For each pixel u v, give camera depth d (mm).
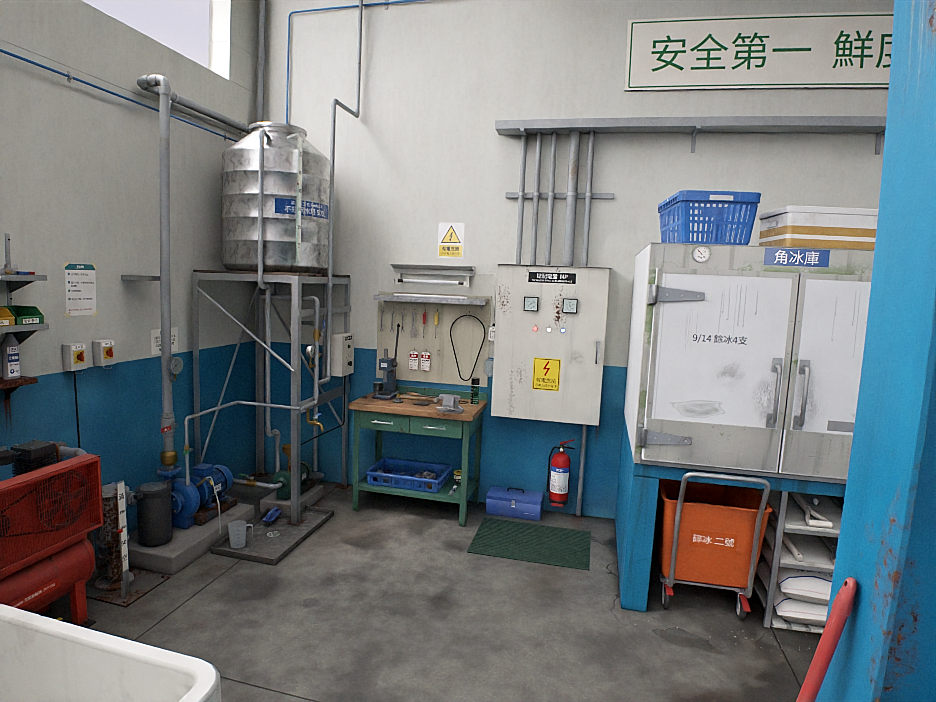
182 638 2738
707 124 3790
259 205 3857
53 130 3006
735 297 2791
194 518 3733
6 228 2798
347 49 4567
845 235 2945
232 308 4692
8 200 2796
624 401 4309
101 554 3106
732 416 2850
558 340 4167
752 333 2788
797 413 2772
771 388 2791
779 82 3803
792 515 3037
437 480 4269
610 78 4098
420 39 4412
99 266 3378
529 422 4508
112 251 3464
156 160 3758
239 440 4905
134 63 3503
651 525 3076
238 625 2872
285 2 4658
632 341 3880
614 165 4154
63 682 1577
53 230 3059
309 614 3004
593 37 4096
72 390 3249
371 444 4868
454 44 4351
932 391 835
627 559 3127
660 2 3959
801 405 2715
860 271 2700
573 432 4429
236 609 3012
